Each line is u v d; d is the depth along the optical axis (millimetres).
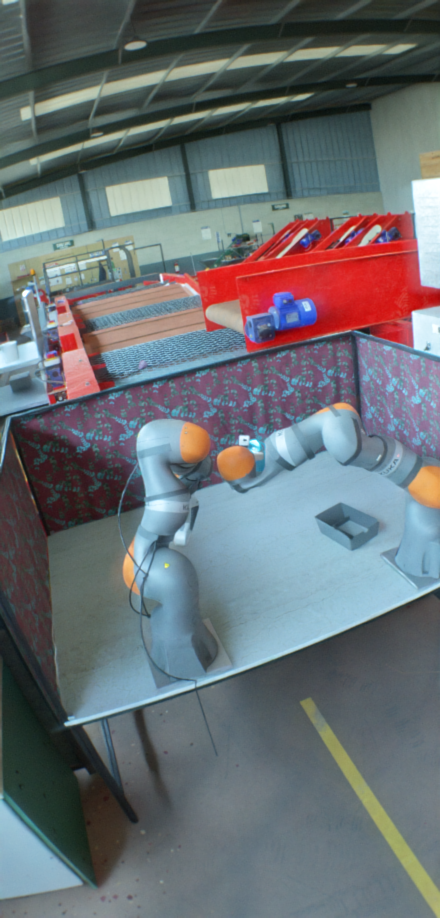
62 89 8352
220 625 1876
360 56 11141
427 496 1729
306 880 1527
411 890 1392
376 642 2647
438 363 2213
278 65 10848
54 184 17292
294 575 2075
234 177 19240
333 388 2930
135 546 1584
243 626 1852
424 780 1830
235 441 2856
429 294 3250
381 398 2766
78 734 1574
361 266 3030
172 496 1558
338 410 1701
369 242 8789
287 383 2830
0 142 10502
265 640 1767
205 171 18750
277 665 2634
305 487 2714
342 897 1431
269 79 12236
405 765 1923
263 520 2493
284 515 2502
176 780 2058
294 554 2205
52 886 1511
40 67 6776
